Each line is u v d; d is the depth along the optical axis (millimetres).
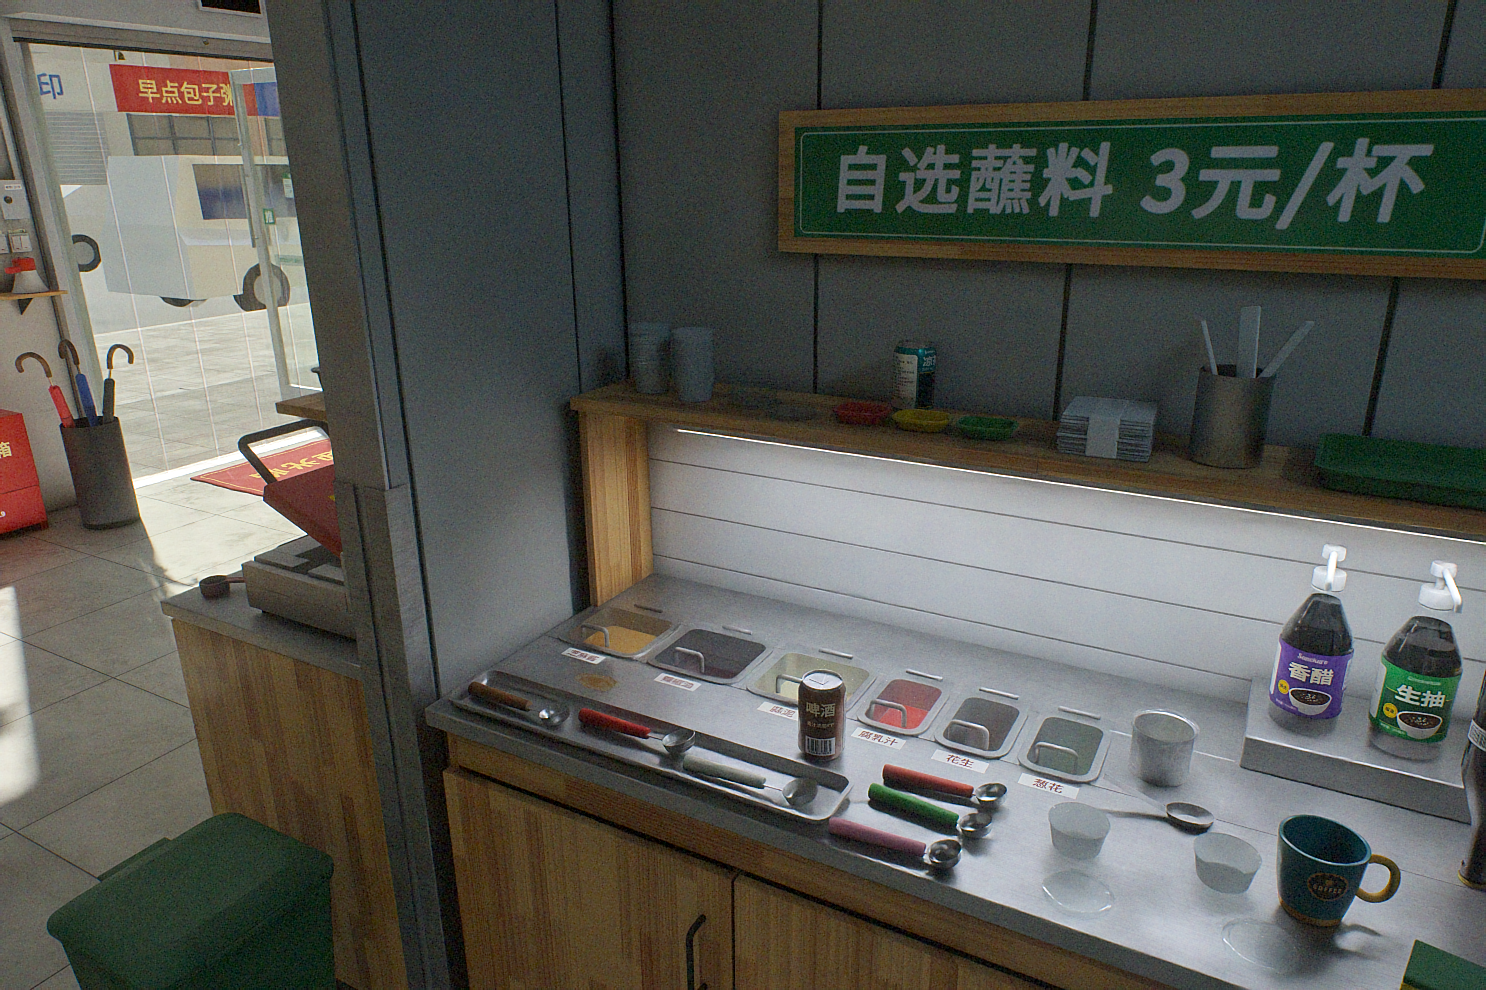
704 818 1296
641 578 1970
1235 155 1307
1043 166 1426
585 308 1784
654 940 1438
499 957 1641
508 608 1723
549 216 1663
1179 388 1448
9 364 4728
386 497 1441
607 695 1551
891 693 1584
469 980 1704
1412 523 1152
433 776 1615
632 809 1410
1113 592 1558
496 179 1544
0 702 3229
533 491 1734
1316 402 1367
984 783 1325
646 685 1579
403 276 1414
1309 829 1114
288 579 1778
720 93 1664
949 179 1496
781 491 1804
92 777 2830
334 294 1374
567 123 1668
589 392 1751
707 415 1589
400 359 1433
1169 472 1282
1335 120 1244
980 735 1541
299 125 1313
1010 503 1599
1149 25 1335
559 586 1840
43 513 4728
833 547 1784
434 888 1667
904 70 1507
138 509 4874
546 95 1613
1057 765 1490
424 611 1549
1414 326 1288
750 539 1868
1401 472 1267
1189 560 1488
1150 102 1338
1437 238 1228
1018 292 1520
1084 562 1567
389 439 1436
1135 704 1511
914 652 1675
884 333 1645
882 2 1494
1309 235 1293
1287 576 1427
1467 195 1202
